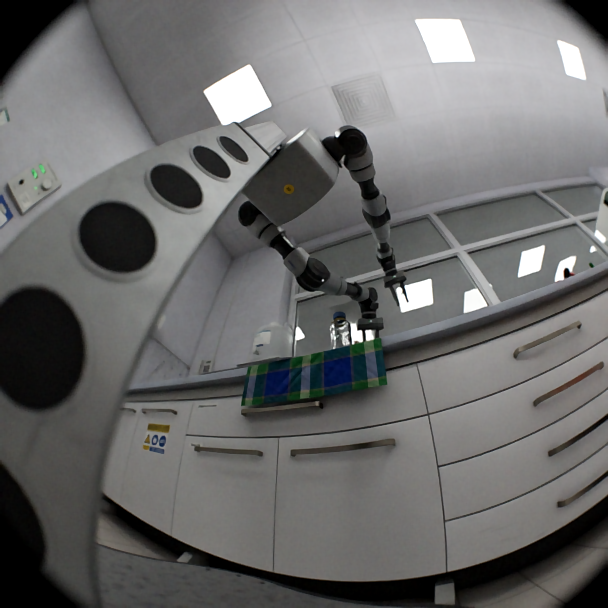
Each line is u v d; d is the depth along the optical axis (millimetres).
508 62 1210
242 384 911
